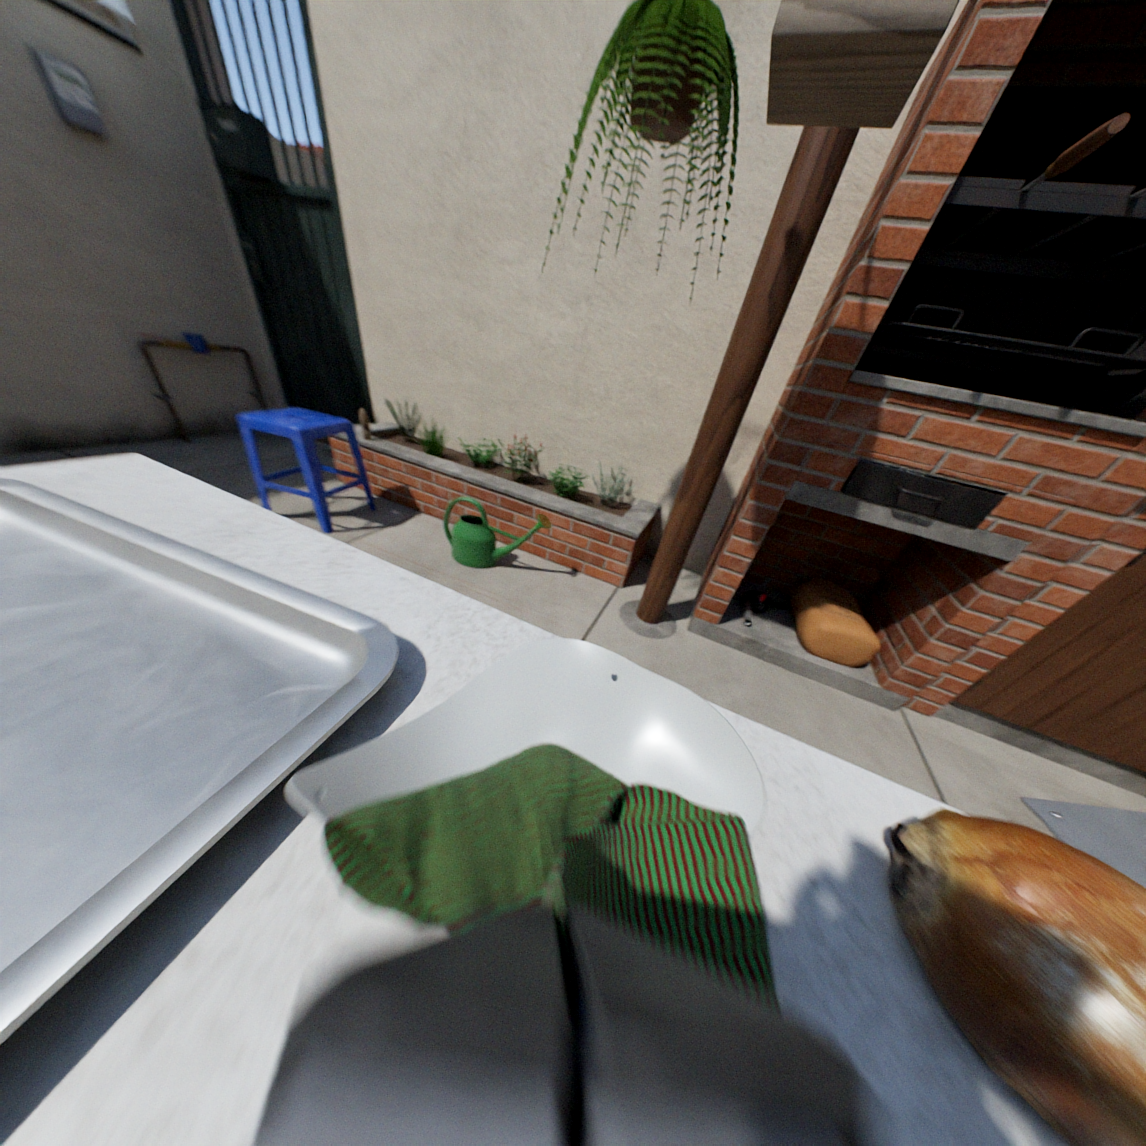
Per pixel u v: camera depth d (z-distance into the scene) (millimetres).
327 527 1598
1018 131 904
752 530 1173
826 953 142
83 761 150
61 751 151
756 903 127
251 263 2121
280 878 133
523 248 1526
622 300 1475
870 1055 121
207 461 2012
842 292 889
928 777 1071
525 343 1713
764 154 1138
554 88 1254
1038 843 139
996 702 1176
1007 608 1000
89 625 204
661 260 1364
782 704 1217
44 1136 87
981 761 1159
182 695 180
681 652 1351
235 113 1632
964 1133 111
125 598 225
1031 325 1042
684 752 183
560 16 1168
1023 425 820
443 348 1892
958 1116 114
